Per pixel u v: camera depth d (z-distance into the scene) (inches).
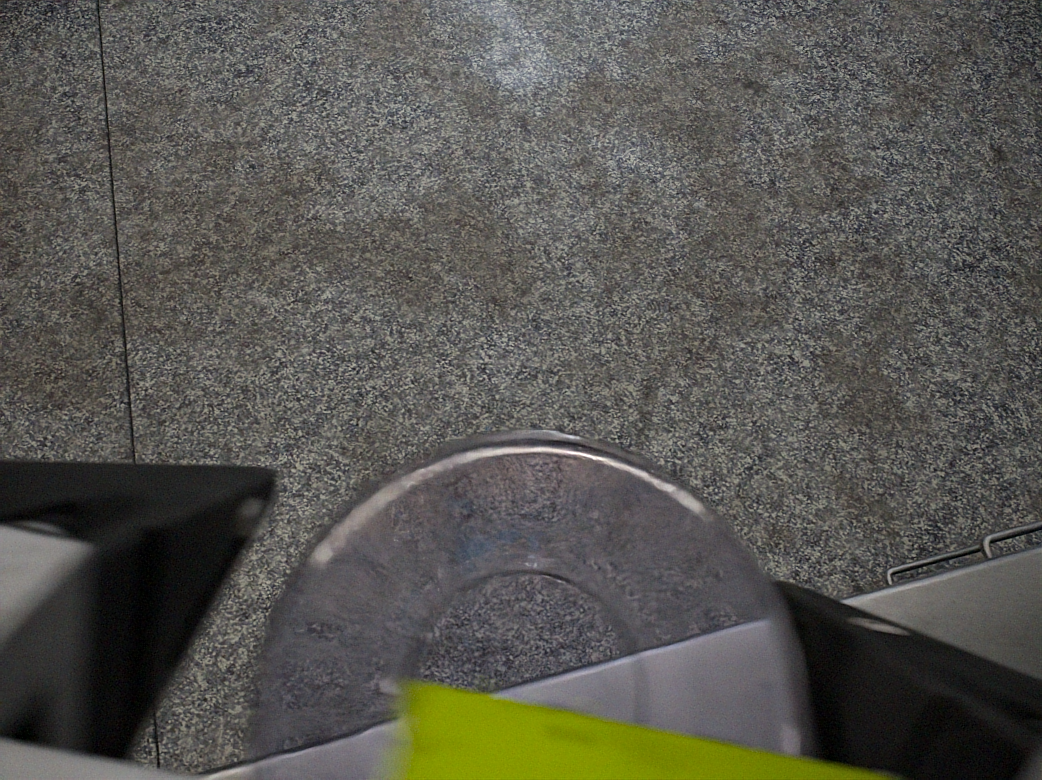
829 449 54.22
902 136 64.39
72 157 60.26
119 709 3.30
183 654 3.92
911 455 54.32
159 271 57.02
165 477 4.14
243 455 52.32
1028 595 15.63
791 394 55.60
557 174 61.58
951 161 63.67
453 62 65.22
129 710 3.42
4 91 62.23
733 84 65.63
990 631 15.34
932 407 55.70
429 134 62.46
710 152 62.98
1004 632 15.34
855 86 66.11
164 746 45.80
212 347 55.04
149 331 55.28
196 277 56.97
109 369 54.12
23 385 53.44
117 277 56.73
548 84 64.80
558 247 59.18
